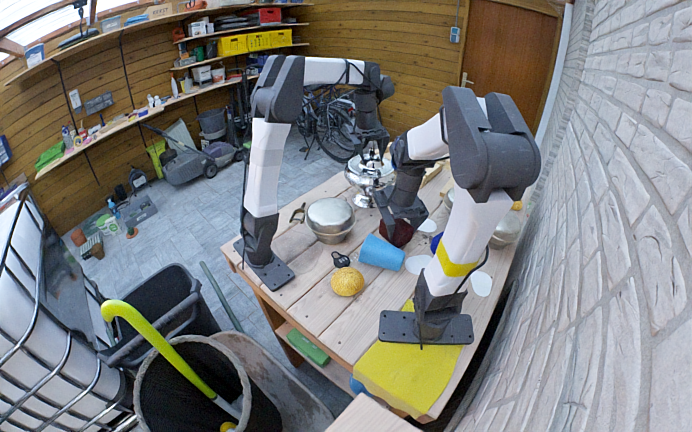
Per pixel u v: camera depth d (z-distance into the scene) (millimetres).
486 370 521
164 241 2011
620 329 147
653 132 175
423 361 444
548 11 1448
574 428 124
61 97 1409
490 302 545
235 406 775
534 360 313
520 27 1750
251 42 2656
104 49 1594
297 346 841
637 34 200
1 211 879
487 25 1949
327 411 690
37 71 986
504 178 242
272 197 532
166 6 1699
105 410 640
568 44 1460
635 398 78
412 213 609
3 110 795
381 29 2651
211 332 948
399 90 2985
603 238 271
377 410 161
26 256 498
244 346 902
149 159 2704
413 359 449
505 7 1721
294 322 574
